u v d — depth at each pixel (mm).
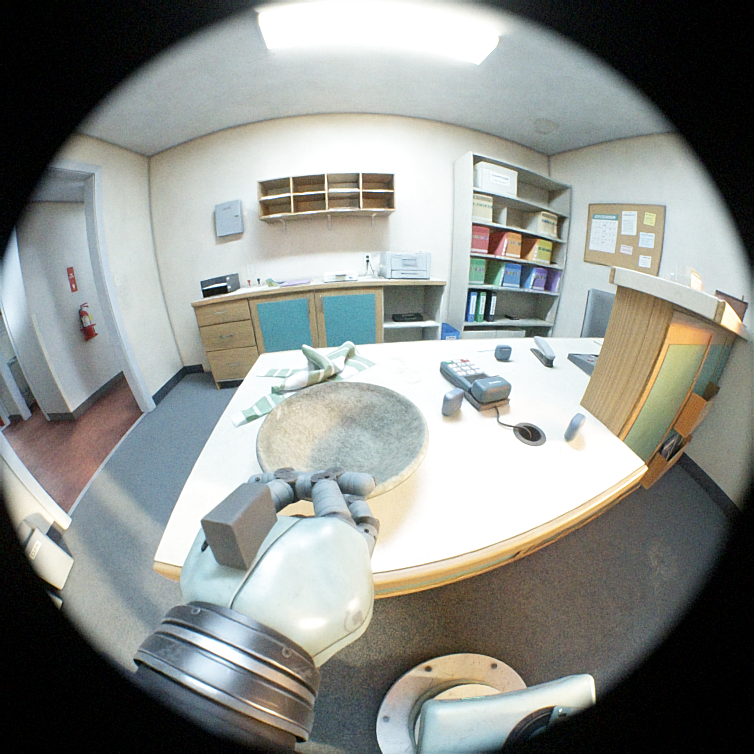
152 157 1116
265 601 52
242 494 79
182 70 388
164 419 1554
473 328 2277
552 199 1798
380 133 1478
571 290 1945
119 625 308
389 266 1724
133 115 514
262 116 1179
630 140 687
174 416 1599
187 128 977
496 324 2173
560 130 1064
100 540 591
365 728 239
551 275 2134
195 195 1462
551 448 363
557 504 264
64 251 1053
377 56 657
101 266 990
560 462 332
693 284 209
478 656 413
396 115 1391
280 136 1366
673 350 269
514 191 1561
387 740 190
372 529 145
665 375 301
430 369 645
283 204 1685
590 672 232
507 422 438
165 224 1509
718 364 453
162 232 1537
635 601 376
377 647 501
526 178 1638
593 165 1164
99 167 632
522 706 103
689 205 510
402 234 1983
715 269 491
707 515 462
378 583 206
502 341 847
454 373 553
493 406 472
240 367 1883
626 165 856
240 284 1970
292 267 1989
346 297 1752
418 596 666
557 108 802
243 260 1870
